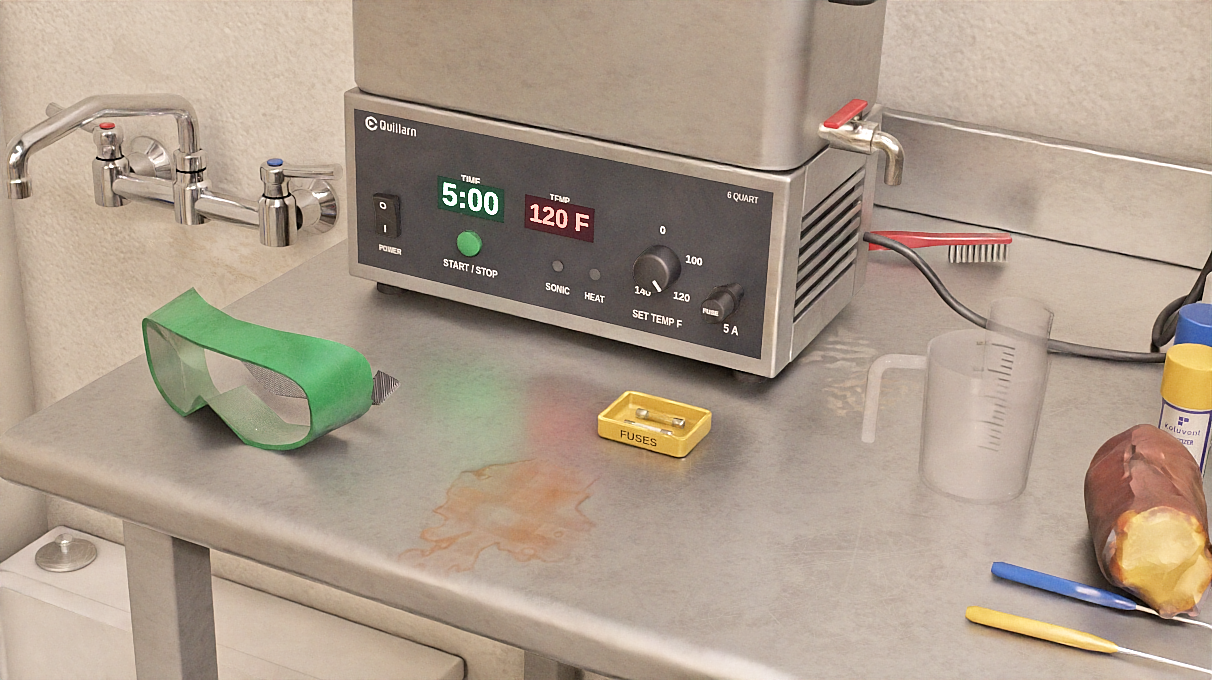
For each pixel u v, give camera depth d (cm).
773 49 108.7
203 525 103.6
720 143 112.5
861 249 128.7
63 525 214.6
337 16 169.9
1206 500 107.3
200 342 107.5
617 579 97.1
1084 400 118.8
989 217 146.2
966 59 144.2
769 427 113.7
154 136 185.7
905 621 94.5
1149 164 138.8
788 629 93.4
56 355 204.3
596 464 108.6
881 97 148.6
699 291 117.1
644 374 119.9
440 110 121.2
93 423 110.9
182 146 175.3
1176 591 93.8
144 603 119.1
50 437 109.1
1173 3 135.4
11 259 200.4
